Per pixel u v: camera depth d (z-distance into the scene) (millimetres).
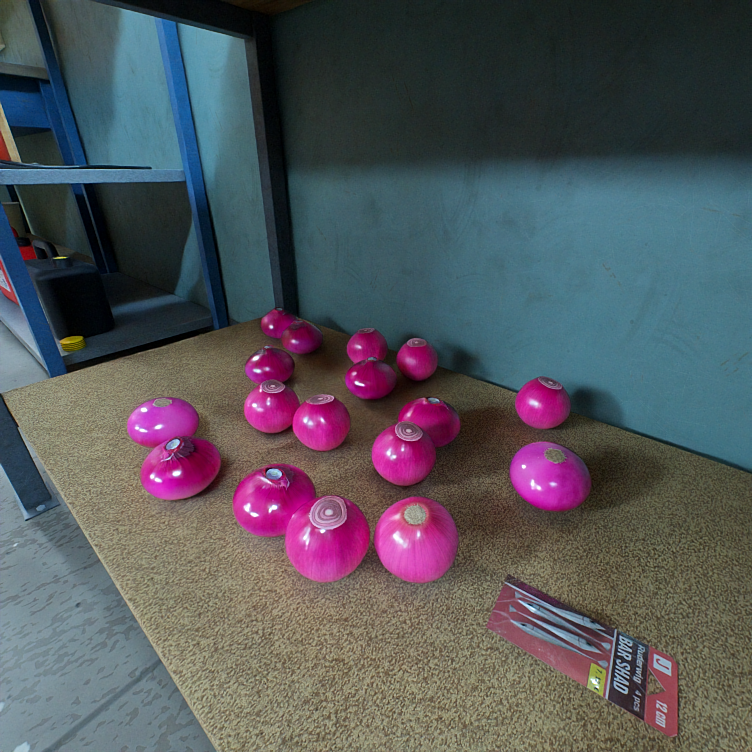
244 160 995
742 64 412
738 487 471
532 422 551
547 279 613
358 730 266
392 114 689
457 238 688
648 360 560
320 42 735
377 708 277
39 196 2362
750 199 441
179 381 700
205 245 1190
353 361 731
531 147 566
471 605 342
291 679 292
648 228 510
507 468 499
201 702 279
